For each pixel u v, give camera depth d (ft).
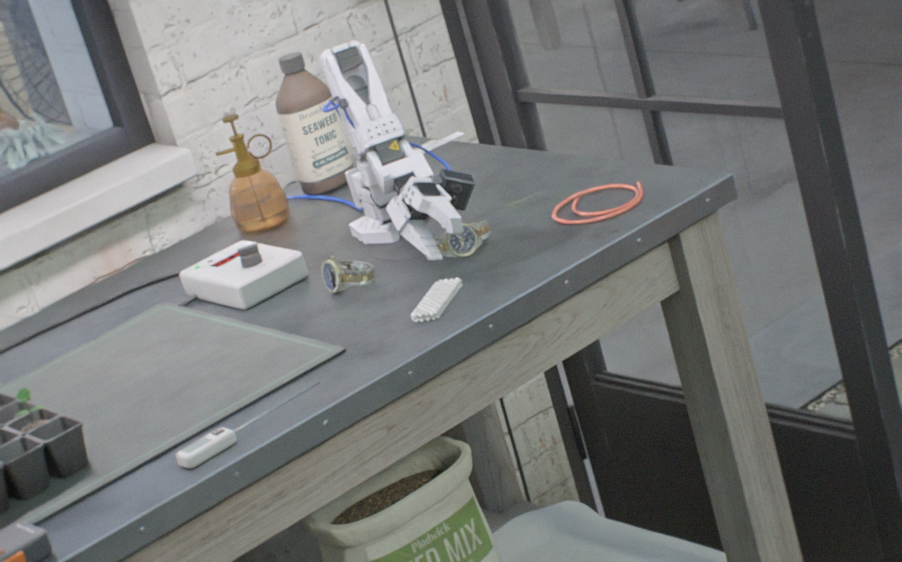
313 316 8.381
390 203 8.521
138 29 9.656
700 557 9.806
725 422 8.885
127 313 9.000
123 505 7.210
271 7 10.075
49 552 6.992
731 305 8.806
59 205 9.459
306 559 10.620
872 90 17.662
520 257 8.372
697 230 8.629
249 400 7.727
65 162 9.727
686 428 10.922
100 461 7.575
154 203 9.823
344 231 9.231
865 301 9.626
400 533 9.042
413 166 8.526
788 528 9.199
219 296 8.747
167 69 9.774
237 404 7.723
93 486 7.389
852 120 17.117
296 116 9.644
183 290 9.080
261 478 7.568
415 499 9.030
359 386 7.613
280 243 9.312
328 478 7.749
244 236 9.536
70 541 7.059
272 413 7.597
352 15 10.366
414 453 9.515
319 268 8.878
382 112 8.620
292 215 9.630
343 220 9.372
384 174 8.482
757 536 9.085
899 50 18.442
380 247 8.917
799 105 9.315
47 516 7.270
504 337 8.177
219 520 7.481
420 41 10.638
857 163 16.200
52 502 7.356
